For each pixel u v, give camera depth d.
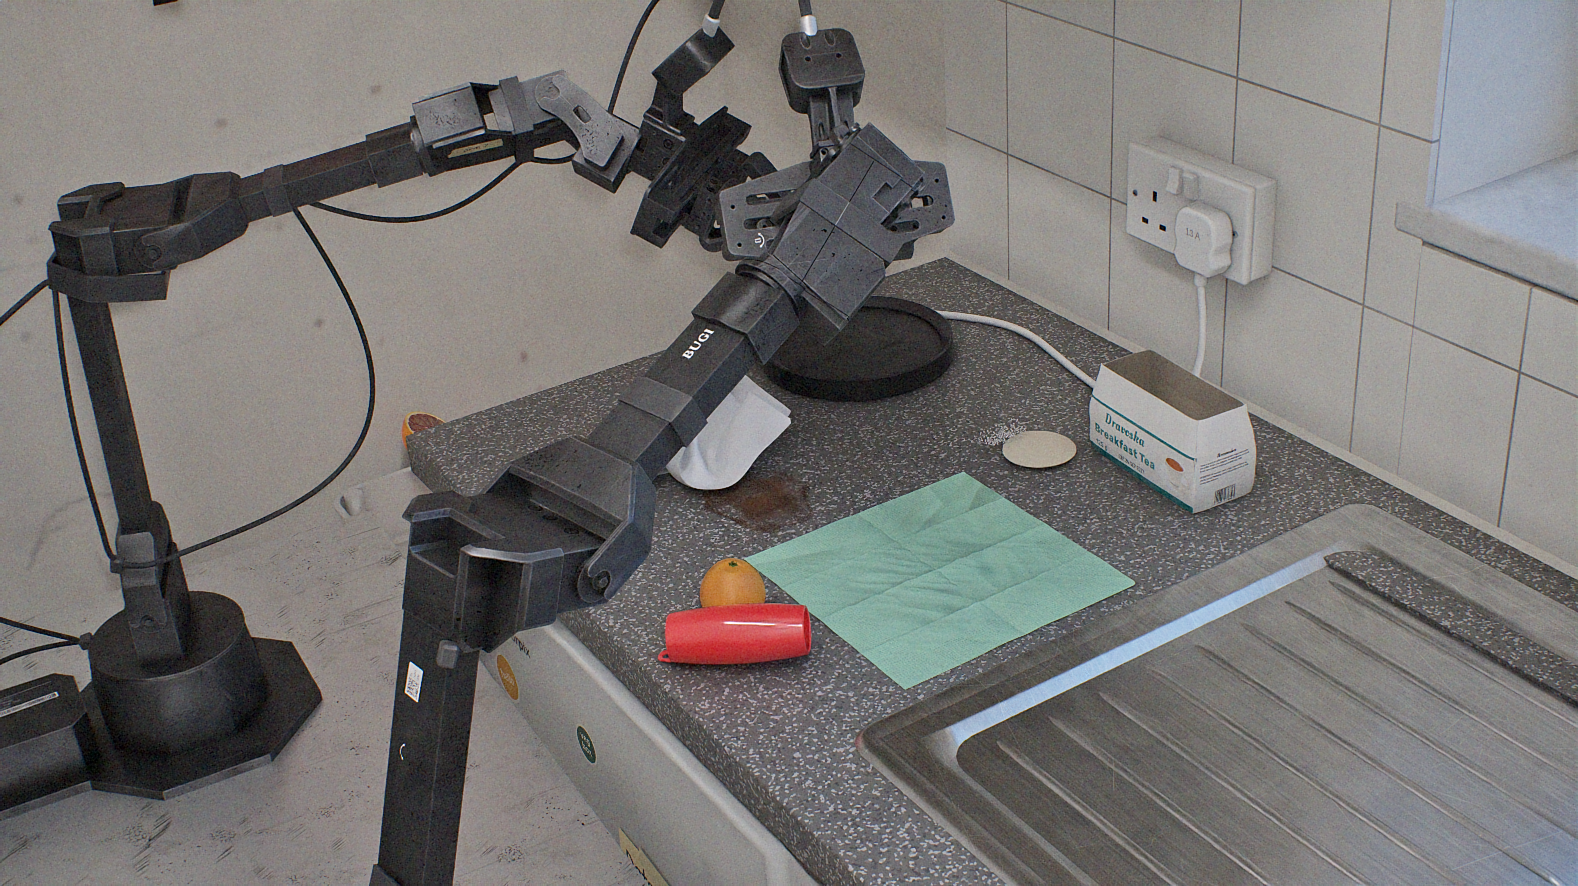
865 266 1.070
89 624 1.687
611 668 1.426
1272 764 1.237
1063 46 1.711
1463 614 1.362
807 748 1.276
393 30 2.037
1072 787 1.229
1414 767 1.225
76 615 1.701
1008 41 1.777
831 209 1.071
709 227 1.356
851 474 1.592
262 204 1.352
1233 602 1.395
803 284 1.057
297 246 2.072
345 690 1.575
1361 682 1.307
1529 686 1.290
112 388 1.392
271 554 1.773
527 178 2.195
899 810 1.214
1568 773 1.207
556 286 2.272
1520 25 1.390
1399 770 1.223
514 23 2.111
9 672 1.629
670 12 2.214
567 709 1.576
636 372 1.785
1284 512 1.497
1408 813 1.187
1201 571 1.426
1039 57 1.745
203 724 1.496
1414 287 1.444
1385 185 1.437
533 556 0.936
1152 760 1.248
